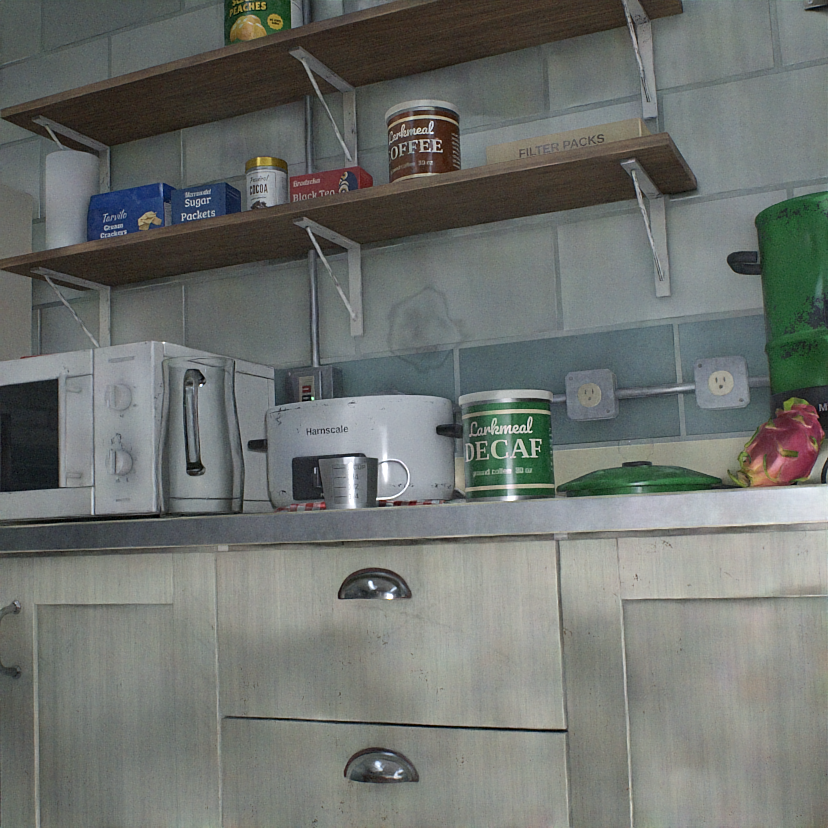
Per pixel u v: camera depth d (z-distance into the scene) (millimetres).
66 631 1547
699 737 1164
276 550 1400
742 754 1144
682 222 1819
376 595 1305
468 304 1973
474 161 1991
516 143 1742
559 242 1910
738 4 1807
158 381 1694
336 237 1991
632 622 1206
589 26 1882
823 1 1742
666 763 1176
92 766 1508
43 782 1543
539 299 1916
